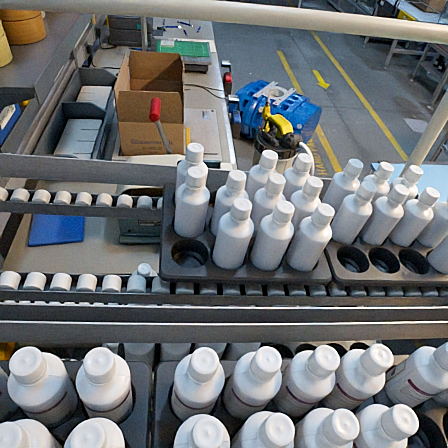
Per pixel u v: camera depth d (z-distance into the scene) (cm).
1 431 24.9
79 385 31.3
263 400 33.8
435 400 43.9
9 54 67.0
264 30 536.7
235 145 309.4
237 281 51.9
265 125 210.9
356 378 36.1
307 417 33.0
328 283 55.0
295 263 54.5
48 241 106.9
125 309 45.8
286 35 530.9
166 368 40.8
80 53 177.5
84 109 147.6
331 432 29.3
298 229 51.9
